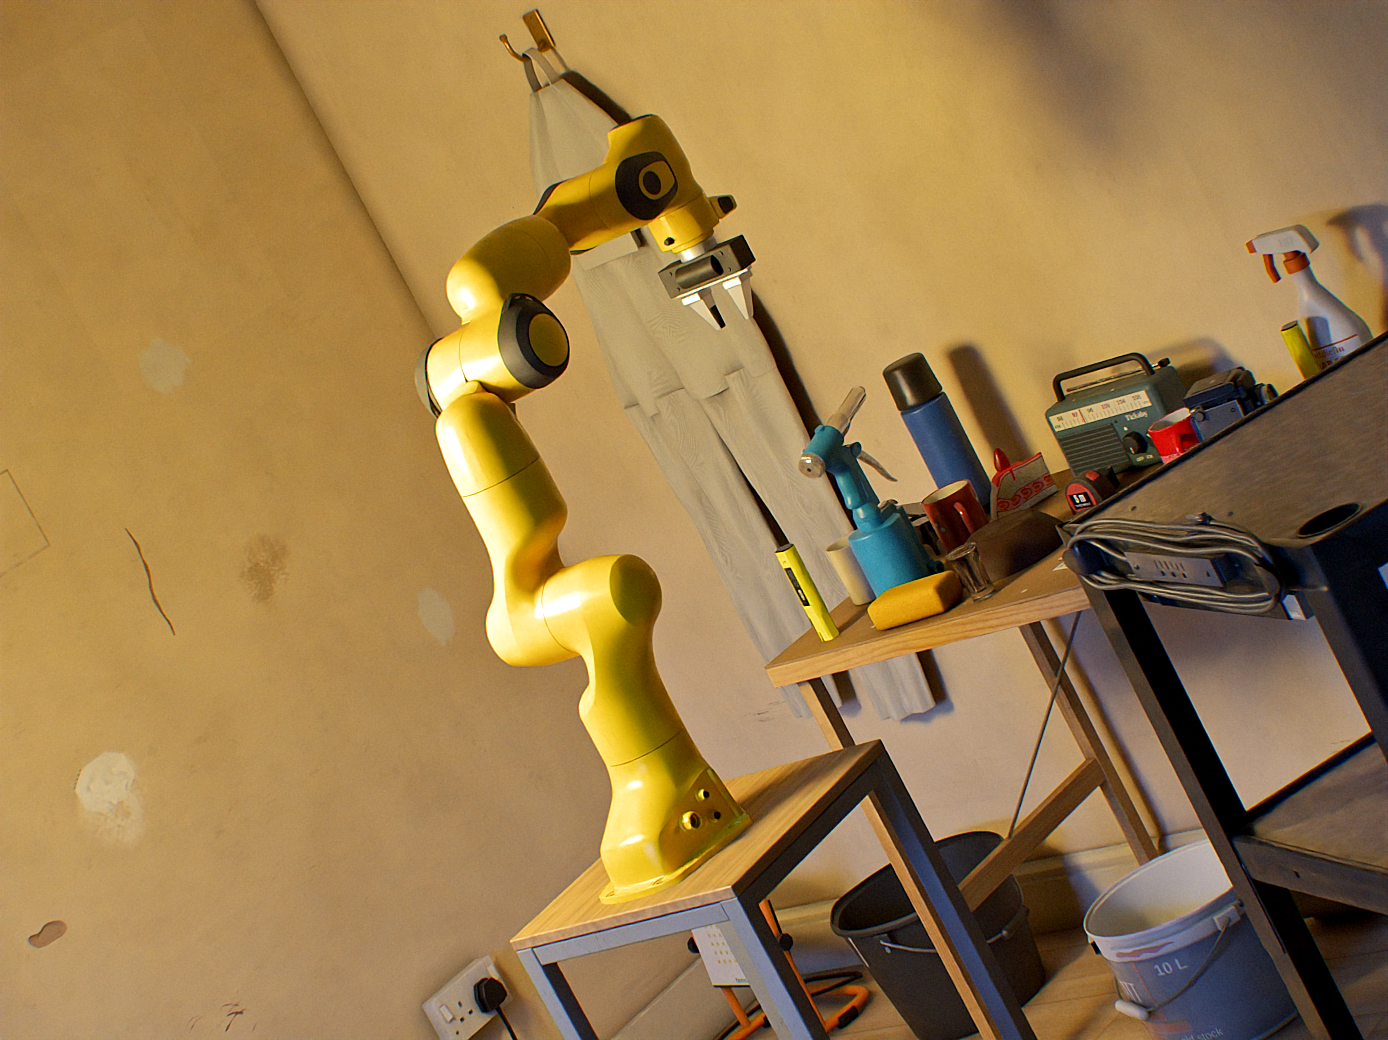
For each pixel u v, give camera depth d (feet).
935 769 19.360
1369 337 15.992
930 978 18.344
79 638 18.021
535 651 14.508
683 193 15.550
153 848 18.059
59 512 18.100
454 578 19.828
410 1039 18.929
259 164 19.494
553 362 14.308
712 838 14.492
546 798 19.950
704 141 18.268
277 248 19.455
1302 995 12.682
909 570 16.672
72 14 18.830
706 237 15.628
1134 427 16.836
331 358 19.553
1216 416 15.665
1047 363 17.621
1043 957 19.007
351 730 19.098
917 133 17.439
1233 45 16.152
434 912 19.225
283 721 18.798
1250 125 16.294
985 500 17.655
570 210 15.427
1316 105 16.041
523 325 14.262
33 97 18.540
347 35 19.423
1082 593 15.594
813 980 20.463
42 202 18.438
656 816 14.372
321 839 18.805
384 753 19.221
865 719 19.498
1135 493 12.440
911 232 17.745
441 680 19.606
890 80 17.387
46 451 18.125
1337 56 15.862
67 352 18.345
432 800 19.381
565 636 14.371
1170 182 16.697
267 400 19.183
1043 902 19.258
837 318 18.289
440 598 19.727
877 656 16.498
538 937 14.564
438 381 14.495
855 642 16.558
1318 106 16.037
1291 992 12.762
